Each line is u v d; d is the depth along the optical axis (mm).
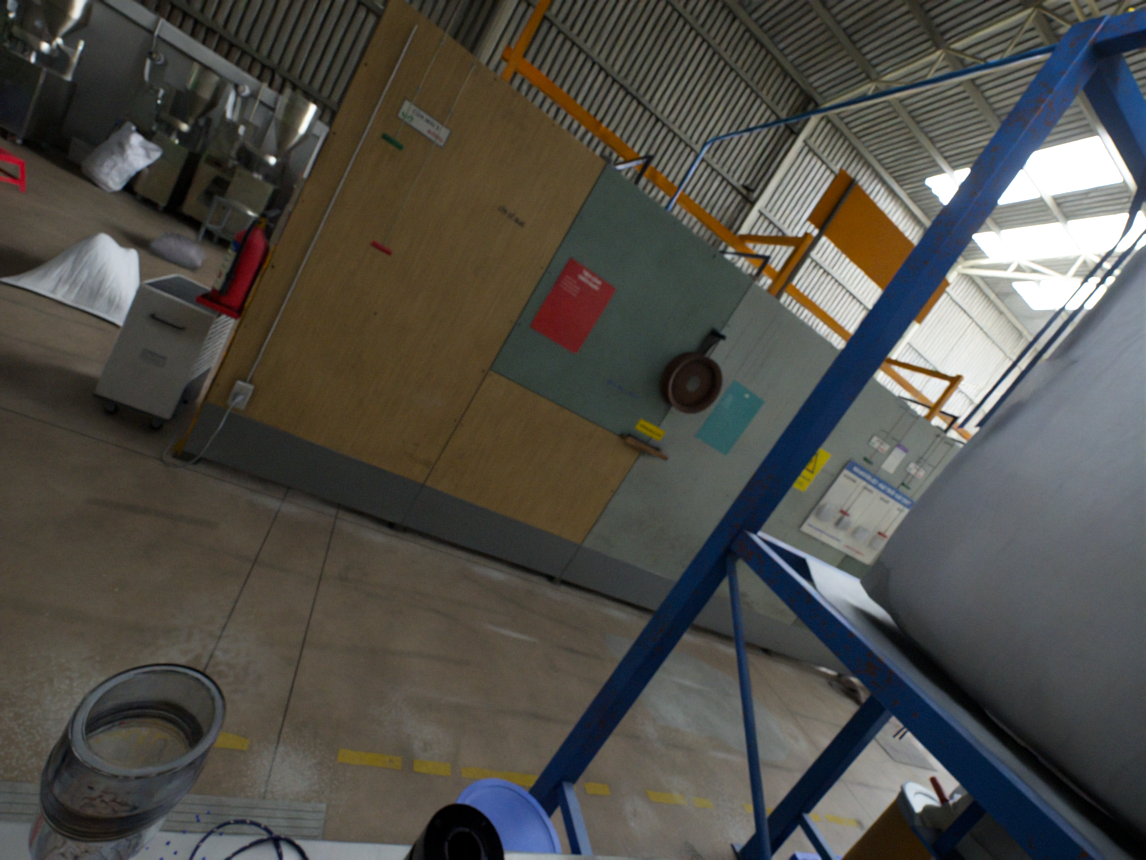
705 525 3355
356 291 2252
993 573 929
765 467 1294
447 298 2372
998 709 891
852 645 953
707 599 1345
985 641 907
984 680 902
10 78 5035
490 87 2115
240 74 6193
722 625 3768
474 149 2181
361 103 2011
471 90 2099
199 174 6100
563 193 2348
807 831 1875
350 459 2520
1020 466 974
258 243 2067
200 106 5795
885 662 898
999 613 900
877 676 897
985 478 1020
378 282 2264
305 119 6044
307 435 2419
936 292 3232
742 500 1311
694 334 2811
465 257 2329
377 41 1955
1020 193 8331
